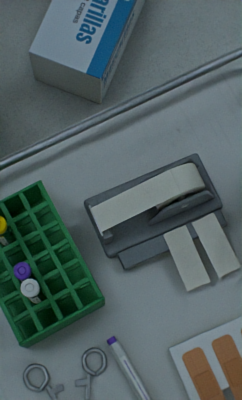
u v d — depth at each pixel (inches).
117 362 26.35
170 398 26.07
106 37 34.47
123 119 28.84
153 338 26.61
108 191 27.40
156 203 25.33
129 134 28.68
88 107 37.09
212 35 38.35
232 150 28.62
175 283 27.17
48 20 34.62
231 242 27.64
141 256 26.76
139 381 25.78
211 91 29.26
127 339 26.58
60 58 34.11
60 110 37.00
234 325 26.50
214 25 38.51
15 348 26.38
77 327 26.64
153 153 28.49
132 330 26.67
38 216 26.38
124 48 37.79
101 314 26.79
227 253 26.92
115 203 25.64
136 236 26.96
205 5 38.81
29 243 26.11
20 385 26.04
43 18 34.70
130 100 27.57
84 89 36.00
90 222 27.69
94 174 28.20
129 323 26.73
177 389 26.16
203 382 25.88
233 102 29.16
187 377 25.97
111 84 37.45
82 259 25.01
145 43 38.12
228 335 26.37
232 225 27.82
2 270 26.96
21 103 37.04
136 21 38.45
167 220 27.15
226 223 27.20
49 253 25.05
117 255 27.39
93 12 34.79
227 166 28.44
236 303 27.03
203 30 38.41
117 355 26.02
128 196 25.58
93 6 34.88
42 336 25.24
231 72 29.50
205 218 27.19
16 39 37.98
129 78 37.57
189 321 26.81
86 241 27.50
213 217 27.21
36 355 26.34
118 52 36.23
